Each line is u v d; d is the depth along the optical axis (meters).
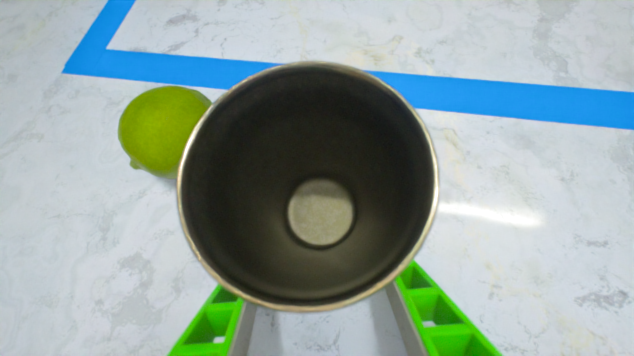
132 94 0.222
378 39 0.221
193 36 0.241
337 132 0.110
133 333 0.155
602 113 0.180
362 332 0.146
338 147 0.121
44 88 0.233
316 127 0.110
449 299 0.079
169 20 0.252
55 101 0.226
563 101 0.186
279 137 0.110
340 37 0.226
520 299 0.145
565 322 0.140
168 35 0.244
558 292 0.145
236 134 0.090
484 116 0.187
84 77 0.234
